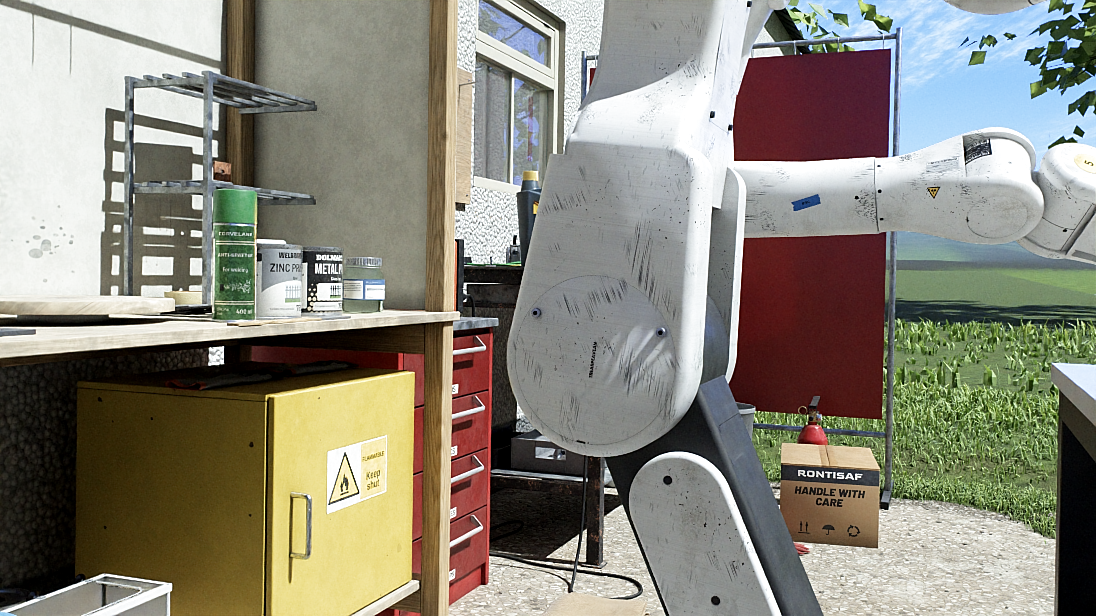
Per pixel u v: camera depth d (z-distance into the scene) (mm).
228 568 1632
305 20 2179
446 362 2029
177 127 2073
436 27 2011
